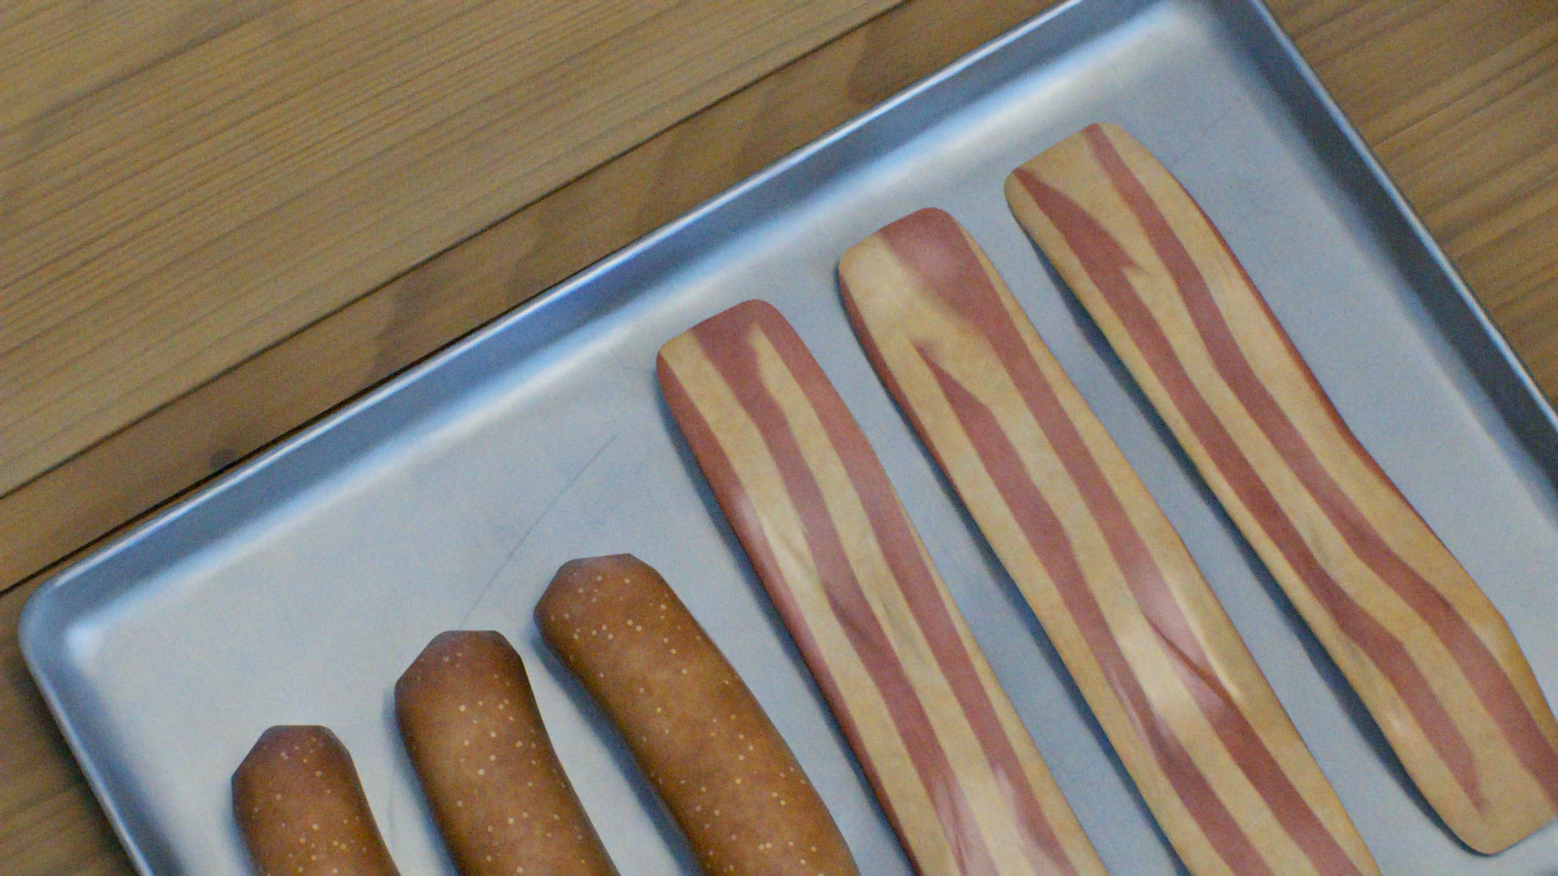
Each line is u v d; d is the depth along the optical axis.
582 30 0.678
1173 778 0.614
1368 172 0.635
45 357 0.664
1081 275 0.642
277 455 0.632
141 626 0.643
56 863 0.633
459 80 0.676
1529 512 0.629
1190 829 0.609
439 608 0.640
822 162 0.649
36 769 0.639
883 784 0.615
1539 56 0.662
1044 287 0.651
